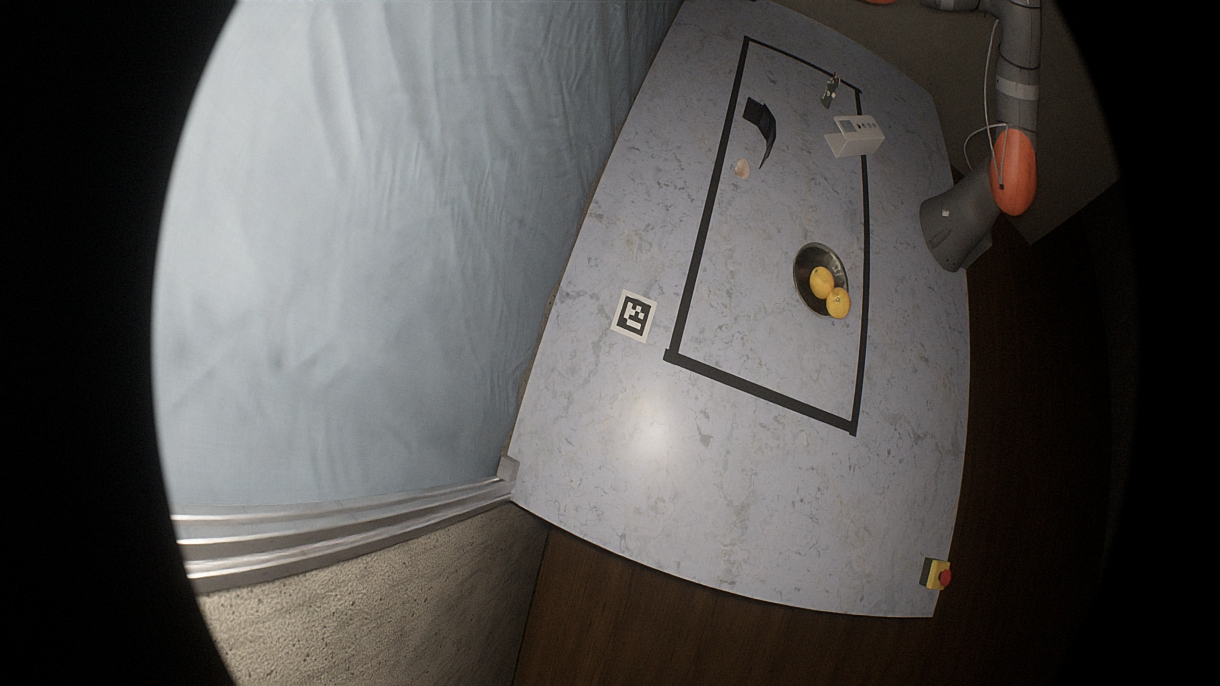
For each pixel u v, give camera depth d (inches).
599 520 25.51
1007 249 66.05
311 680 6.17
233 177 3.18
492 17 10.96
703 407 27.41
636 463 26.50
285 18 2.76
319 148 5.85
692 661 47.43
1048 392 54.93
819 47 38.52
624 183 32.07
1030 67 9.51
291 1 2.66
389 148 8.73
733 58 36.81
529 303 25.54
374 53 6.39
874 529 24.58
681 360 28.24
